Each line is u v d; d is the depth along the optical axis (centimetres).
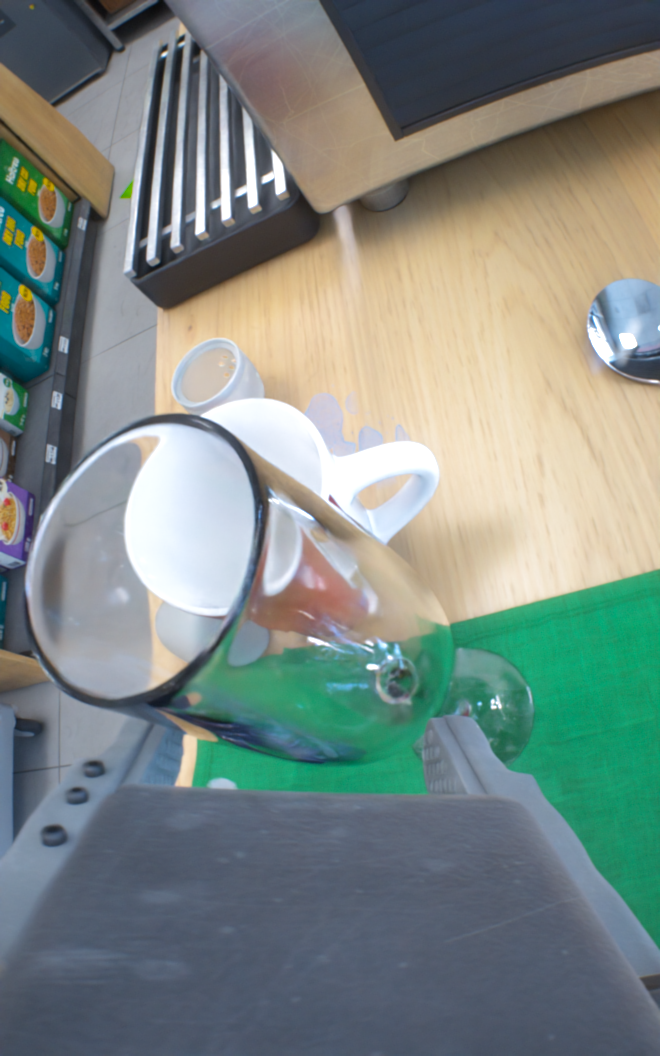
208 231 42.8
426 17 28.5
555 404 32.8
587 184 36.6
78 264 206.5
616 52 30.2
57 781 152.8
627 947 7.2
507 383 34.4
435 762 14.7
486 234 38.4
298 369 40.8
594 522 30.0
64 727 157.4
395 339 38.4
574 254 35.3
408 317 38.6
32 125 198.6
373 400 37.6
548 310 34.8
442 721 15.5
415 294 39.0
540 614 29.6
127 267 44.7
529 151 39.3
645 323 31.6
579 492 30.8
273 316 43.4
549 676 28.5
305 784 31.0
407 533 33.9
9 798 138.8
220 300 46.3
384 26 28.9
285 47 29.7
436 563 32.7
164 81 54.5
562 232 36.1
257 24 28.4
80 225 213.3
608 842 25.1
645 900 23.6
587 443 31.4
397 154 36.4
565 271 35.2
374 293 40.4
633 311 31.7
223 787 5.0
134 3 284.0
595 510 30.2
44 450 173.5
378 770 30.1
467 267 38.1
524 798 11.5
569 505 30.8
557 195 37.2
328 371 39.7
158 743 13.3
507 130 35.3
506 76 31.8
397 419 36.5
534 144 39.3
